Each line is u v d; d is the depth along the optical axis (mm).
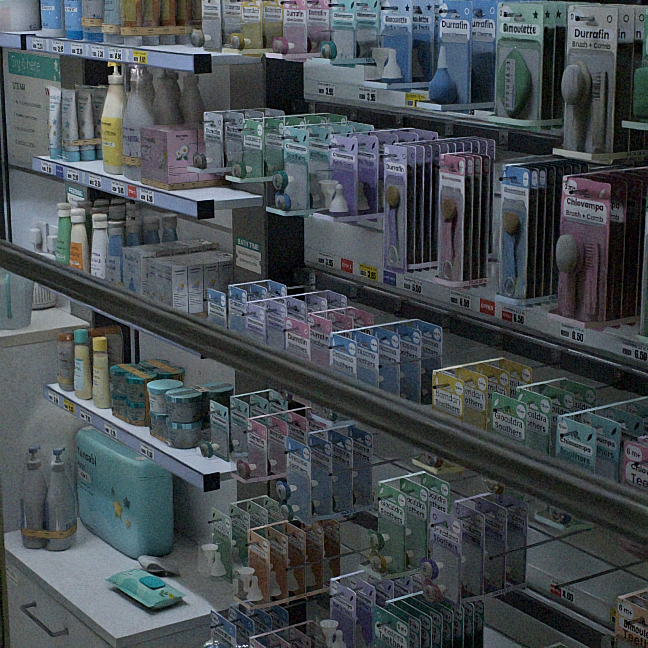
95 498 3746
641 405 2204
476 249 2305
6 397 3744
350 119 2864
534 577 2650
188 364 3651
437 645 2601
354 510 2810
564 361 2461
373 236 2921
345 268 3008
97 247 3465
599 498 817
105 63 3708
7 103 4361
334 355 2616
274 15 2710
